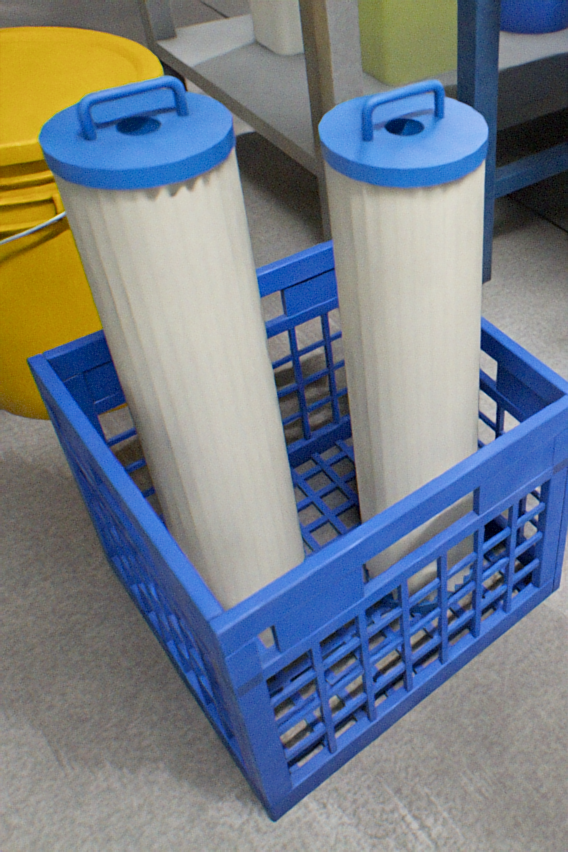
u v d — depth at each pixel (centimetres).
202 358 61.2
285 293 84.7
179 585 55.4
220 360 62.4
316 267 85.6
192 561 76.3
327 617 60.2
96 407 75.4
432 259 59.5
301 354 90.7
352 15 93.2
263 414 69.9
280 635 57.1
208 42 143.4
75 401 66.5
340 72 95.6
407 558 65.2
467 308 65.3
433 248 58.9
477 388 72.4
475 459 65.0
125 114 56.4
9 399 99.1
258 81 133.0
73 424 64.4
